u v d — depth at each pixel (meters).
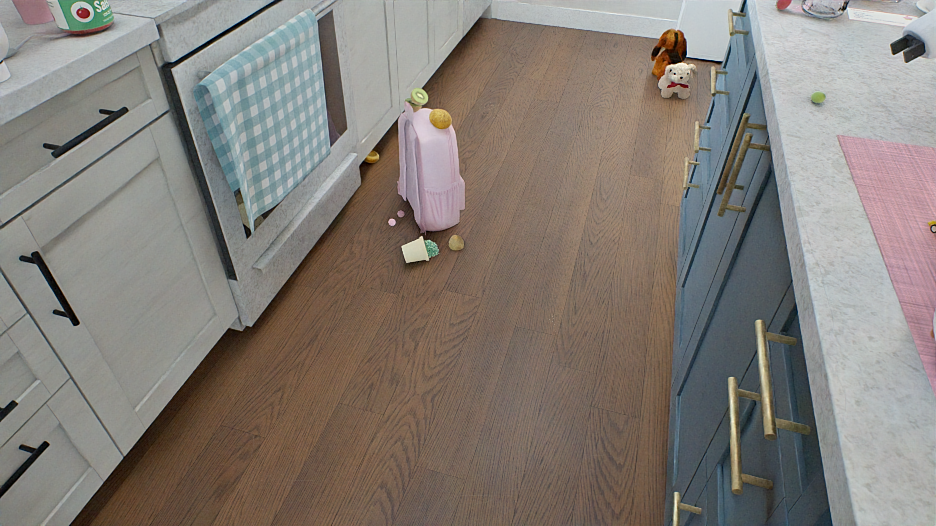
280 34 1.431
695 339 1.321
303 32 1.507
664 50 3.077
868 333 0.562
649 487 1.420
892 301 0.594
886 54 1.064
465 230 2.142
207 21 1.291
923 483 0.449
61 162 1.043
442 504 1.380
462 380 1.646
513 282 1.943
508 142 2.609
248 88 1.342
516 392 1.619
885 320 0.575
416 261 2.013
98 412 1.242
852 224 0.688
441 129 1.964
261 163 1.460
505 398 1.603
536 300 1.883
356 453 1.474
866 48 1.083
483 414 1.565
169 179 1.306
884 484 0.448
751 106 1.278
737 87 1.448
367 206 2.241
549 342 1.754
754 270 0.984
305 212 1.827
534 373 1.668
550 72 3.157
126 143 1.172
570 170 2.449
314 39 1.568
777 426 0.619
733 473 0.695
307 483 1.414
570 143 2.611
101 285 1.193
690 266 1.633
